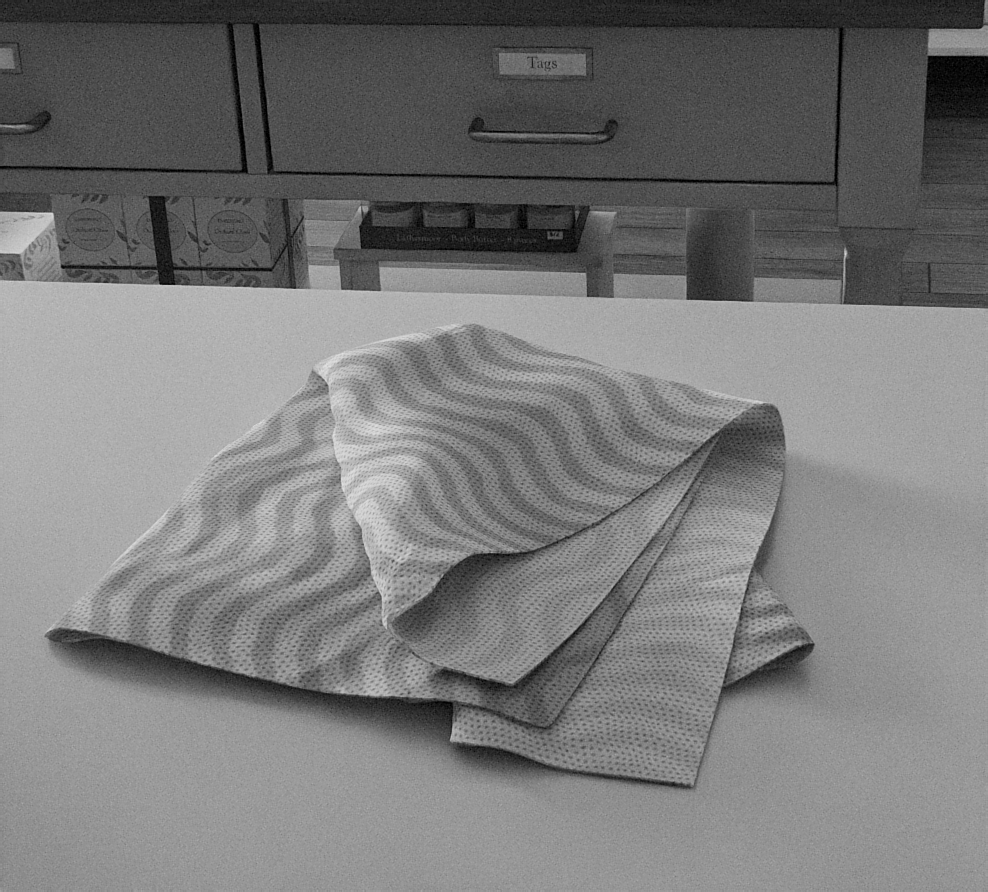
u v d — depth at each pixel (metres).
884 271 1.537
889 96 1.463
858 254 1.532
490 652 0.528
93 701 0.537
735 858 0.470
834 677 0.532
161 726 0.525
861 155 1.486
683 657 0.536
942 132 3.446
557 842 0.477
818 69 1.463
